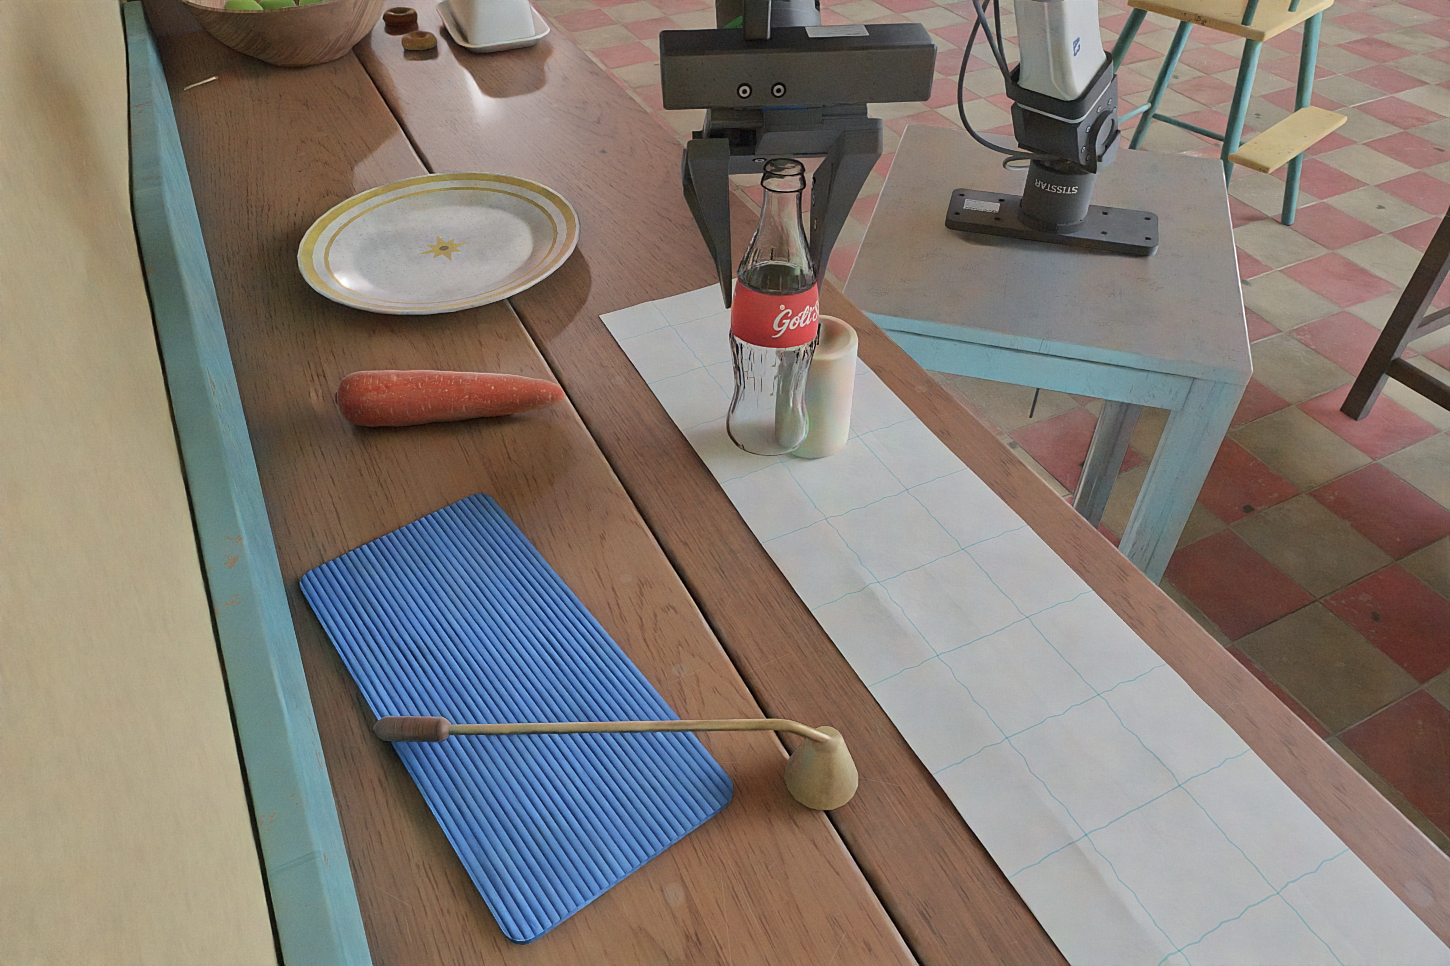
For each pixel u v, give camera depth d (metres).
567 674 0.556
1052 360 0.866
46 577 0.279
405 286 0.845
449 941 0.455
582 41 3.694
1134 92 3.316
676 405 0.734
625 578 0.613
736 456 0.692
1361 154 2.972
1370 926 0.455
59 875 0.222
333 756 0.525
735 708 0.544
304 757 0.456
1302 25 3.755
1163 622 0.585
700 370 0.762
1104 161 0.910
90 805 0.253
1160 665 0.561
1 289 0.330
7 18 0.497
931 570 0.614
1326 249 2.579
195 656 0.426
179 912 0.293
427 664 0.562
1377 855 0.481
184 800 0.337
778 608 0.595
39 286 0.380
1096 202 1.025
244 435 0.679
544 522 0.649
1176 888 0.469
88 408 0.390
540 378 0.760
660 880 0.475
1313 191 2.807
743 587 0.607
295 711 0.477
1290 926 0.455
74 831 0.238
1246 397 2.139
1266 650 1.654
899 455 0.691
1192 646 0.572
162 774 0.322
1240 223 2.680
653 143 1.055
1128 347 0.842
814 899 0.467
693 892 0.470
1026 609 0.590
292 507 0.661
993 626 0.583
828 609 0.592
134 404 0.480
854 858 0.488
